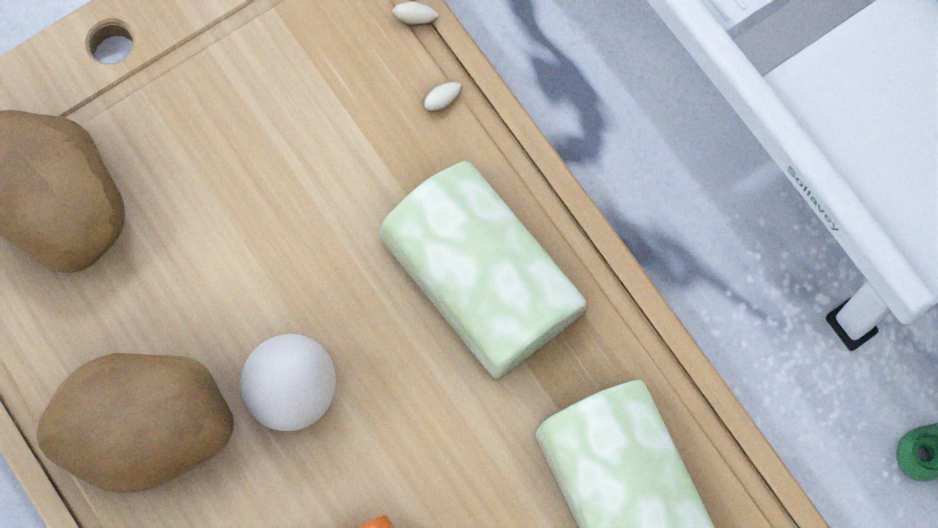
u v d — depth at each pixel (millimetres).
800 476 849
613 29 910
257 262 852
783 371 863
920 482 849
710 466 829
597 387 838
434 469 826
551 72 902
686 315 869
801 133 793
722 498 825
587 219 861
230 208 859
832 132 806
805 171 789
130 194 860
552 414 834
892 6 824
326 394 796
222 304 846
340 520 819
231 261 851
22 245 817
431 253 826
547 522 820
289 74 878
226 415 800
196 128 869
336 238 856
